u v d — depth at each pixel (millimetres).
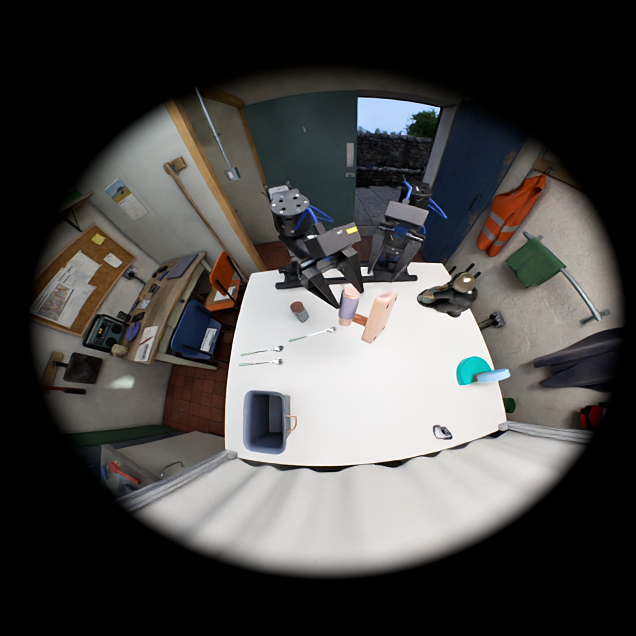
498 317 920
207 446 718
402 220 201
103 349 583
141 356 678
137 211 639
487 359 505
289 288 761
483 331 1118
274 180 1329
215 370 1355
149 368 1094
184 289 1015
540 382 491
